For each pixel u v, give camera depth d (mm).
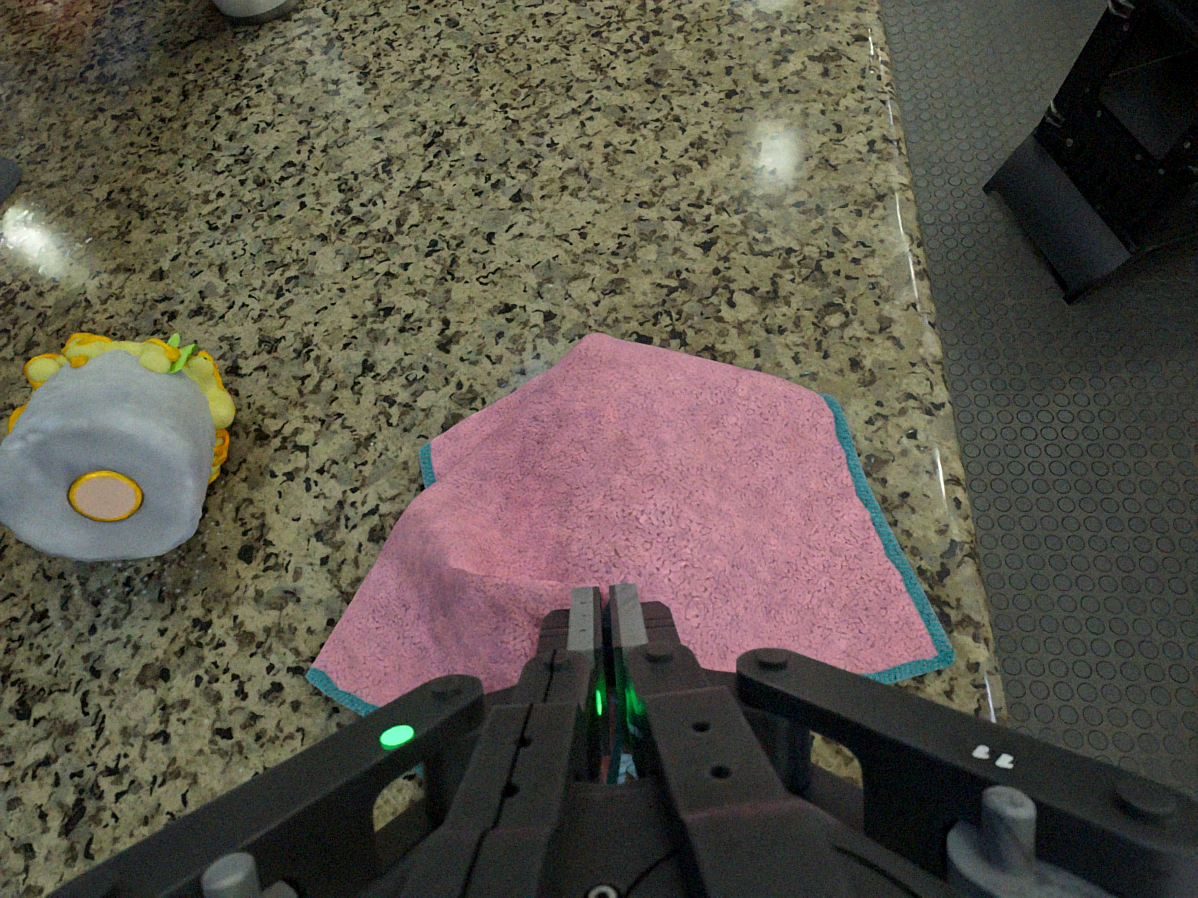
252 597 218
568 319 247
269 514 230
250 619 215
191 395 210
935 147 1296
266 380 254
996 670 183
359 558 219
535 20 321
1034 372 1079
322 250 278
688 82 289
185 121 326
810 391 213
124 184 313
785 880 52
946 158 1281
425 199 282
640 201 265
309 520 227
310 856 79
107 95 344
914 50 1410
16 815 200
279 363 257
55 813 198
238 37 349
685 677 102
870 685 95
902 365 221
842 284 237
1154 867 62
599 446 186
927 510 200
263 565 222
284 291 271
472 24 327
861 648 185
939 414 213
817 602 189
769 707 98
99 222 304
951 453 208
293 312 266
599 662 117
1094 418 1035
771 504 195
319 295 268
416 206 281
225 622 216
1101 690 884
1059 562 956
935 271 1182
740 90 283
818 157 262
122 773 200
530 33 318
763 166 264
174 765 199
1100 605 926
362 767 85
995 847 69
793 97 277
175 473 186
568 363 205
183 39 355
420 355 249
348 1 349
